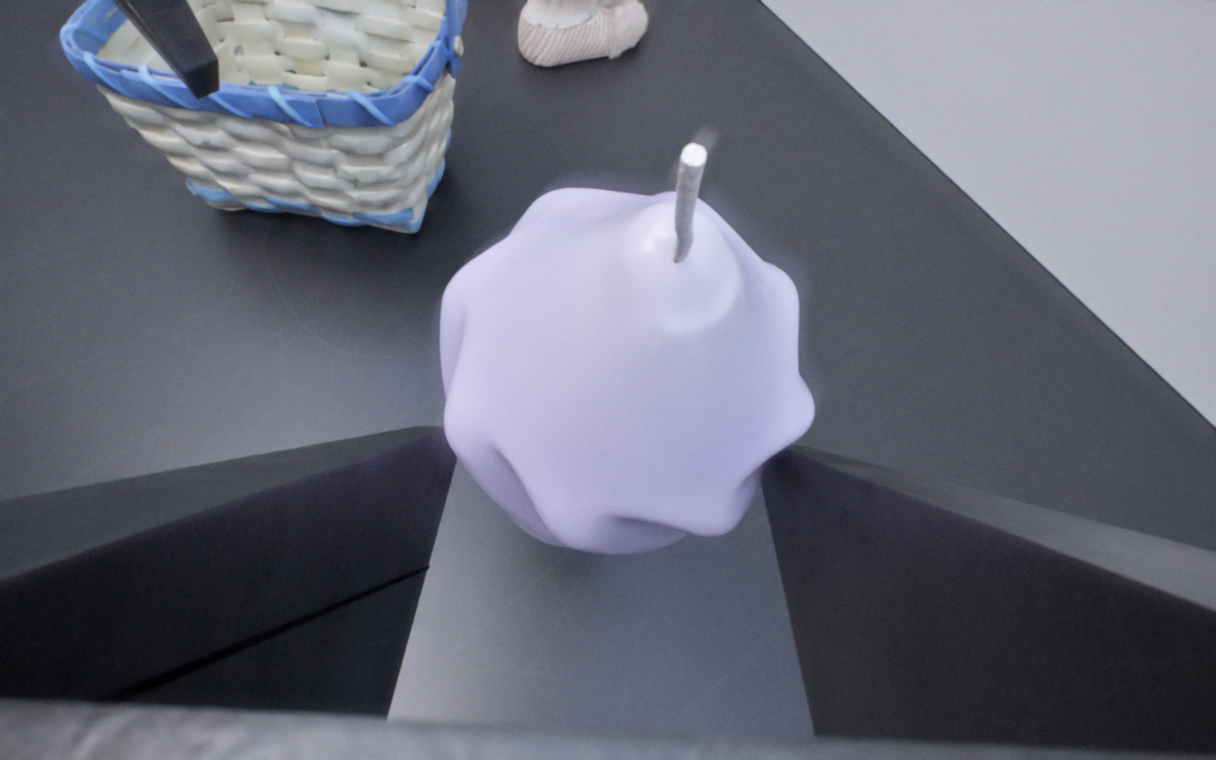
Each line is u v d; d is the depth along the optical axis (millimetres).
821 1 556
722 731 294
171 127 314
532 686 291
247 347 351
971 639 54
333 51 400
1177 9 362
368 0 382
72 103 417
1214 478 413
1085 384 436
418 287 389
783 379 92
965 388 417
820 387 399
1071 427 415
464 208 425
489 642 297
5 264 353
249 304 365
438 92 341
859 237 472
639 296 64
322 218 403
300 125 297
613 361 71
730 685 305
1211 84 363
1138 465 409
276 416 335
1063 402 425
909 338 431
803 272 446
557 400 80
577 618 309
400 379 356
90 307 348
